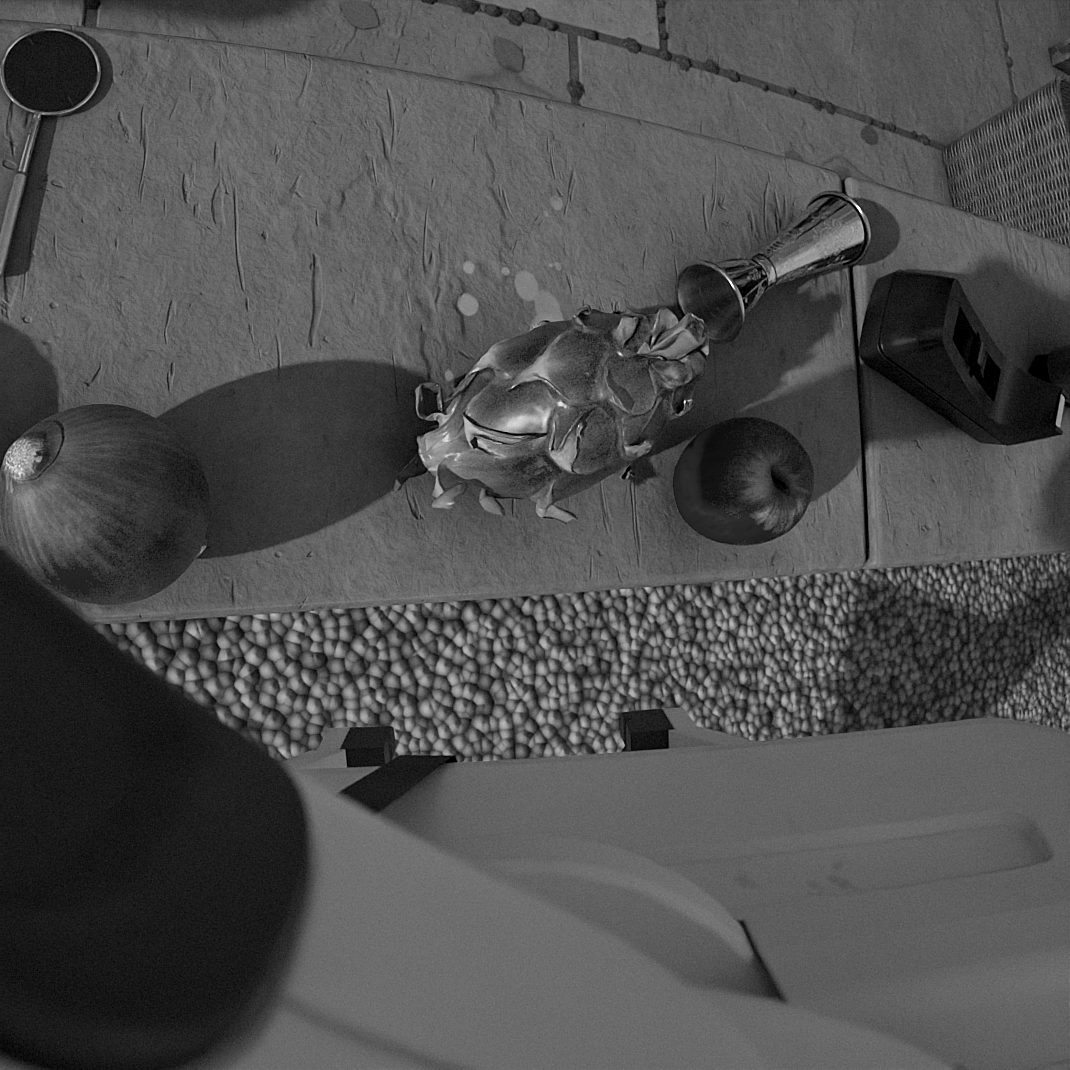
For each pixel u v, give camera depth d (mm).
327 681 819
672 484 447
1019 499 592
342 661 827
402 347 381
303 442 360
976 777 124
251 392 350
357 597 370
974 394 514
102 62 320
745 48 1218
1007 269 595
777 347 483
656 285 445
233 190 347
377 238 376
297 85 359
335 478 366
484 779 137
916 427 538
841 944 86
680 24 1162
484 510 398
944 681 1237
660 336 337
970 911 89
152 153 331
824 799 122
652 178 446
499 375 342
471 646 889
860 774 129
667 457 446
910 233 543
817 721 1113
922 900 93
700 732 177
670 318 335
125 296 326
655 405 335
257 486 351
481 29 1016
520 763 143
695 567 452
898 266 536
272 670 795
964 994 79
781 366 484
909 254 542
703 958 85
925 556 540
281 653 800
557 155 419
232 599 345
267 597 352
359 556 370
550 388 331
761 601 1070
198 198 340
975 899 91
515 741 910
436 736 869
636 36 1124
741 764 137
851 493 508
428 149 388
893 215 536
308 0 914
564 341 335
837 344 506
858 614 1151
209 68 341
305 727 808
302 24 911
